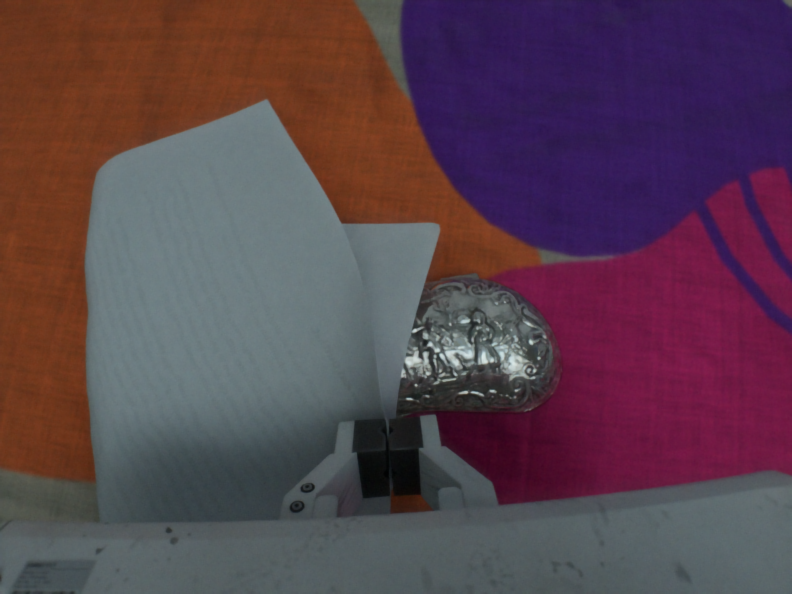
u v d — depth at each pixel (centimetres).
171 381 18.4
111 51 26.7
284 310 18.0
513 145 24.2
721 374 21.2
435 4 26.5
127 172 22.6
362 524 9.7
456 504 11.0
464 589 8.1
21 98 26.3
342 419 17.4
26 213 24.4
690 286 22.2
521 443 20.8
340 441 13.6
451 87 25.1
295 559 8.9
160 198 21.6
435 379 19.1
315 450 17.8
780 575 7.6
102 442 18.2
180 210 21.3
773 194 23.2
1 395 22.1
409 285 19.1
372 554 8.9
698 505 9.3
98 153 25.1
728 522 8.8
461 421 21.2
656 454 20.5
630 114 24.4
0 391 22.1
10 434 21.6
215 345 18.5
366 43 26.0
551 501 10.0
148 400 18.3
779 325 21.6
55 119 25.8
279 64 25.9
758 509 9.0
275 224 19.9
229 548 9.2
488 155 24.1
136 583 8.4
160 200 21.6
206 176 22.3
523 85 25.0
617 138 24.1
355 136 24.6
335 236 18.1
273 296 18.3
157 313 19.1
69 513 20.7
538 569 8.4
